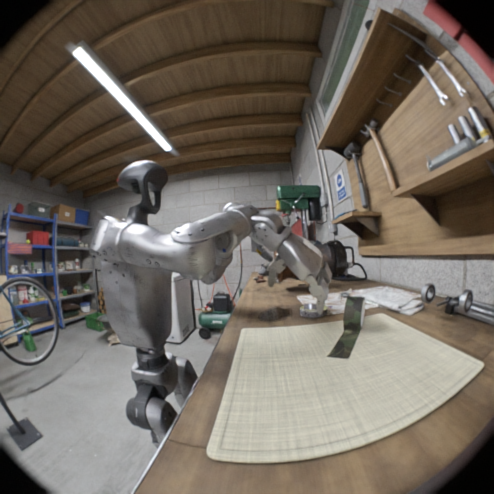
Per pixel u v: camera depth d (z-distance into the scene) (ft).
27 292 4.760
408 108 1.041
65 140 4.284
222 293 7.662
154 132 4.799
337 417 0.345
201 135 6.410
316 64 2.836
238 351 0.864
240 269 8.362
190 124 5.568
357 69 1.064
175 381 1.389
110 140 5.423
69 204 8.195
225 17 1.740
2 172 3.004
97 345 5.427
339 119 1.988
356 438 0.243
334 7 0.996
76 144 4.541
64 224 7.314
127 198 9.111
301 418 0.378
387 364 0.519
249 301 1.992
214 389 0.575
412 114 1.025
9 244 3.480
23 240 4.928
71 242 7.452
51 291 6.610
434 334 0.583
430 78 0.519
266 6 1.436
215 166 8.401
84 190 9.254
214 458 0.251
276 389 0.541
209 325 7.408
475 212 0.610
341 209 3.511
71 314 6.880
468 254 0.717
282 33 2.164
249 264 8.331
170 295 1.563
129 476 0.925
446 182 0.733
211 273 1.659
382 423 0.255
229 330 1.195
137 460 1.352
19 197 4.446
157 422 0.888
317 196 4.627
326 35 1.809
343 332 0.930
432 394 0.246
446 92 0.471
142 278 1.157
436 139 0.849
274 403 0.466
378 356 0.599
